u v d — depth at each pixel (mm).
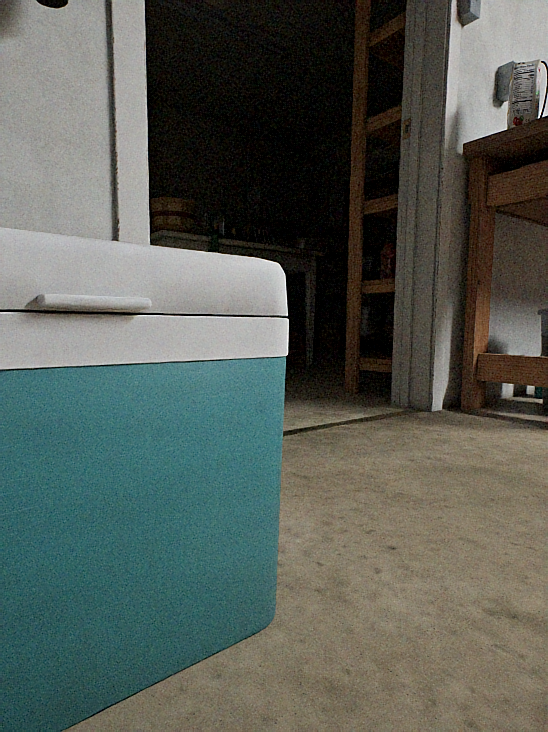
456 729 335
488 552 590
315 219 5526
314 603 478
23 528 299
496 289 1727
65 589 319
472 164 1512
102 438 324
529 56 1729
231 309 378
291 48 3609
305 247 3023
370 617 456
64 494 312
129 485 339
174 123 4712
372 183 4543
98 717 341
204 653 395
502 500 764
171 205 2503
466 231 1577
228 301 376
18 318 285
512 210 1572
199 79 4139
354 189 1818
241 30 3389
